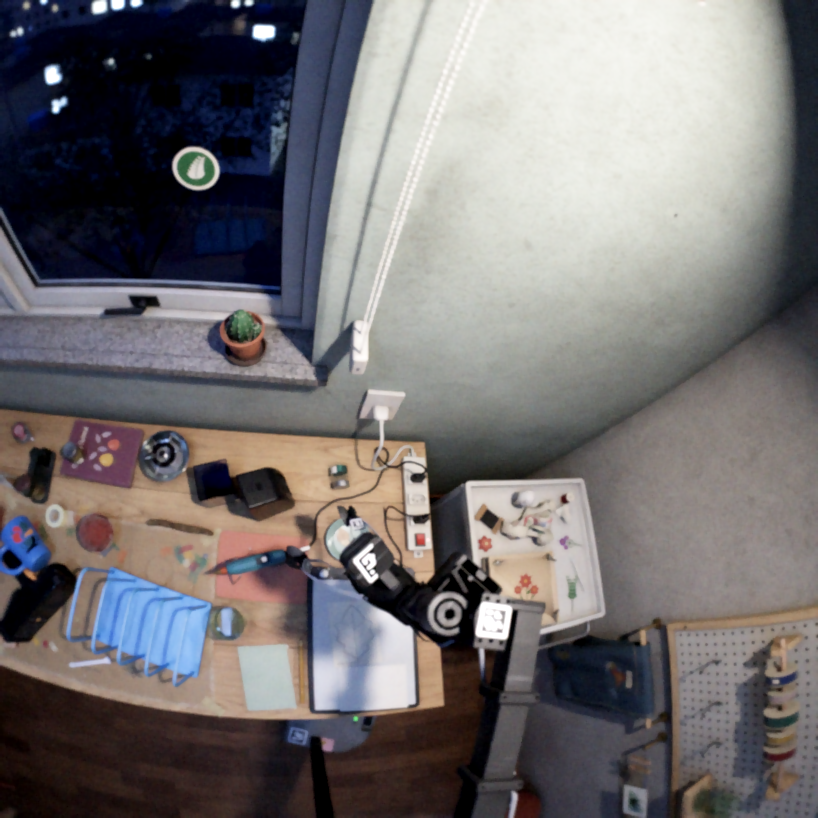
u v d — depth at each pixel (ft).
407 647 2.330
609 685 2.425
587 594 2.811
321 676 2.076
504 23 0.629
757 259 1.338
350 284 1.536
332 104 1.010
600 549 3.302
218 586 2.177
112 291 1.681
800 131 0.684
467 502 2.853
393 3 0.580
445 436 3.222
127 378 2.003
